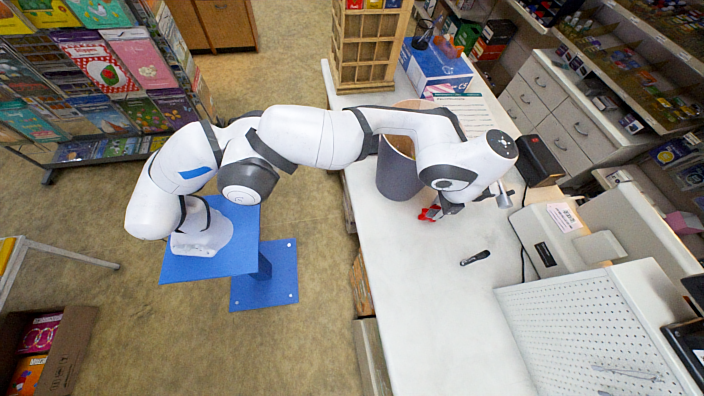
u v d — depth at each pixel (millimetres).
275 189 1987
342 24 842
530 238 735
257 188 424
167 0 2272
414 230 783
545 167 826
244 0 2402
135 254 1671
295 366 1416
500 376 602
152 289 1571
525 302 593
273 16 3307
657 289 391
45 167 1875
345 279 1673
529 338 594
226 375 1376
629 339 392
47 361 1192
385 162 669
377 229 777
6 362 1245
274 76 2685
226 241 889
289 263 1692
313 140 399
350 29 886
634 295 384
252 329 1495
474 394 581
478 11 2635
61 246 1667
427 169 466
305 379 1389
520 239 773
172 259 856
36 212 1774
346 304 1596
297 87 2617
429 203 835
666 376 352
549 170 820
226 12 2447
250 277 1632
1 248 1032
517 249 771
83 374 1336
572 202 727
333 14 976
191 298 1559
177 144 436
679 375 336
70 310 1328
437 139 473
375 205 819
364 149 442
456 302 682
